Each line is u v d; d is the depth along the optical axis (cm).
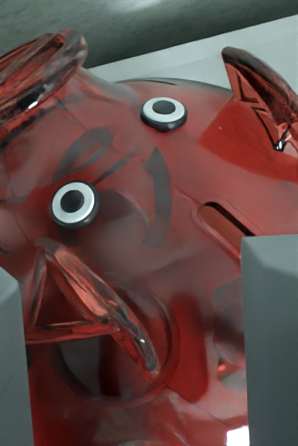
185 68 30.0
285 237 11.4
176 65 30.0
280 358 9.3
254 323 10.7
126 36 33.0
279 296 9.1
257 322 10.4
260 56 30.9
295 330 8.9
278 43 31.3
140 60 29.7
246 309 11.7
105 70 29.3
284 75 30.8
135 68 29.6
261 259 9.8
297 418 9.1
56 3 28.6
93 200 17.6
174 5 32.2
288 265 9.2
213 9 33.8
